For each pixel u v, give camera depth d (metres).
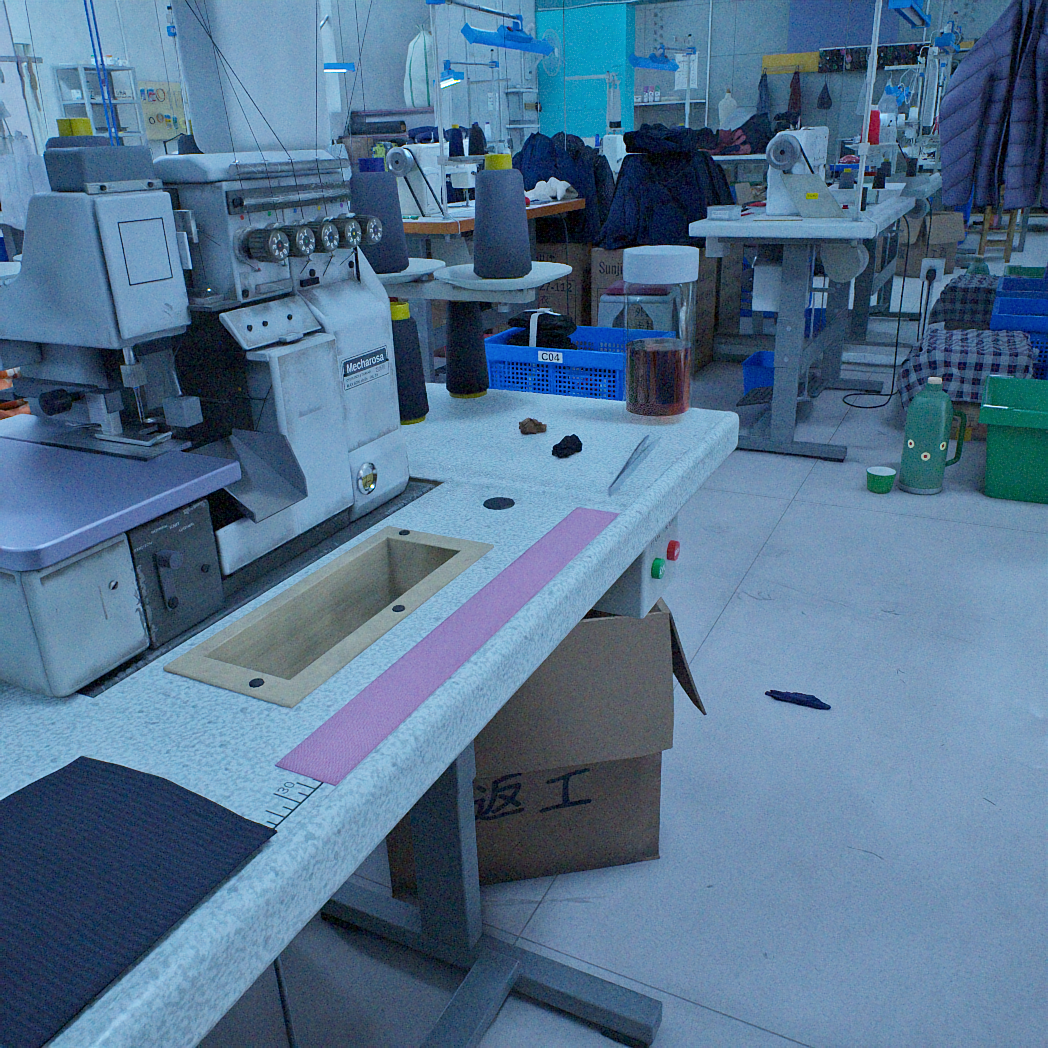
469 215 3.471
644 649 1.231
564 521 0.667
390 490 0.713
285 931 0.363
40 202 0.526
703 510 2.693
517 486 0.740
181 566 0.527
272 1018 1.168
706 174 4.128
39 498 0.494
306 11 0.887
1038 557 2.329
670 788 1.553
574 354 3.082
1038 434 2.568
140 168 0.539
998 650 1.925
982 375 3.089
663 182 3.980
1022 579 2.220
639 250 0.844
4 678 0.480
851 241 2.752
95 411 0.577
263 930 0.350
